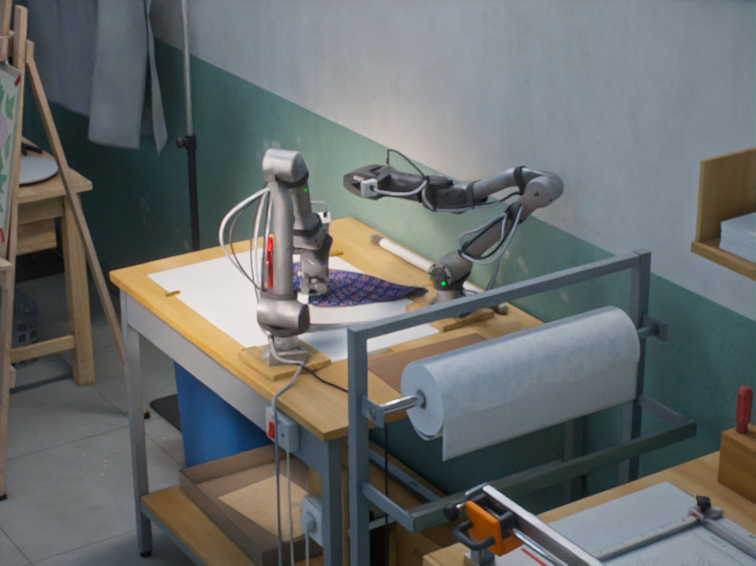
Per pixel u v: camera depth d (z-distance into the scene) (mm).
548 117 3959
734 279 3543
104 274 6517
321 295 4224
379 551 4243
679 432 3619
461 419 3358
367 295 4289
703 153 3539
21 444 5381
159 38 5660
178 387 5130
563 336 3487
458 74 4232
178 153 5726
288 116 5019
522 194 3942
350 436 3397
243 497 4655
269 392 3795
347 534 3807
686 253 3653
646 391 3869
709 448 3726
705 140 3526
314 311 4205
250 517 4556
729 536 3156
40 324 6235
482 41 4115
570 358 3472
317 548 4378
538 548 2872
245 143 5292
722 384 3644
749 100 3392
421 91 4390
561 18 3839
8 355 4971
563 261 4029
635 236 3785
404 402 3345
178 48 5550
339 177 4842
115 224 6332
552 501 4287
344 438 4976
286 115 5028
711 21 3435
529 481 3419
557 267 4054
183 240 5845
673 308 3726
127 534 4875
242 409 3988
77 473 5206
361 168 4180
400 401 3344
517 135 4078
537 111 3990
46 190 5426
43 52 5970
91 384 5773
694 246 3215
